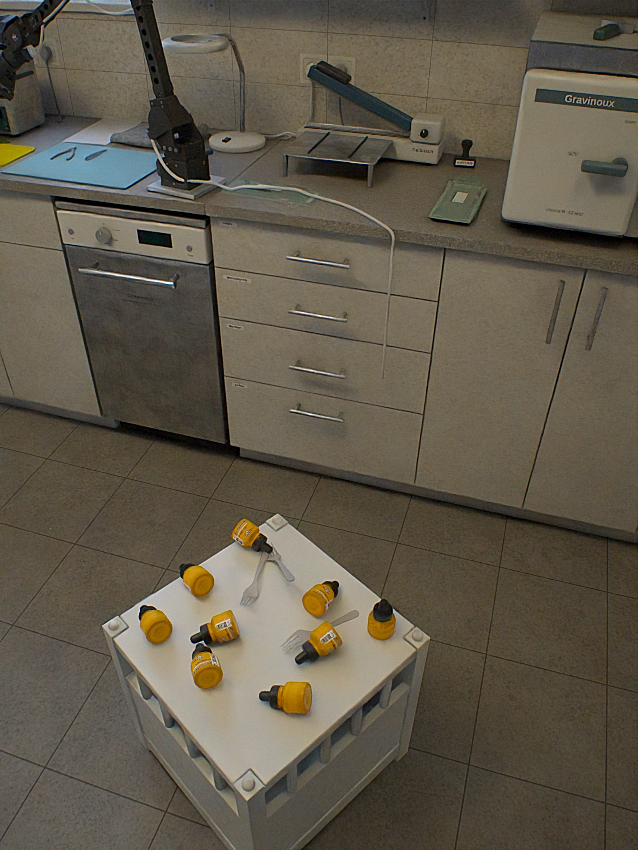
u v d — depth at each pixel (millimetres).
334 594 1324
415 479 2108
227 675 1216
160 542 2043
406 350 1818
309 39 1964
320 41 1959
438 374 1833
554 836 1421
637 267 1487
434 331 1770
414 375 1857
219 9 1986
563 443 1844
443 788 1499
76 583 1921
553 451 1869
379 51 1929
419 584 1935
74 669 1714
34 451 2351
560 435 1832
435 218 1656
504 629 1821
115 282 1963
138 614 1313
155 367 2115
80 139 2114
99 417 2442
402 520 2124
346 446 2085
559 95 1347
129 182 1810
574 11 1730
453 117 1977
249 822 1102
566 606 1879
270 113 2130
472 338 1738
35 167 1903
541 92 1354
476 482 2017
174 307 1954
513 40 1812
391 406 1943
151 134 1709
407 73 1942
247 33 2004
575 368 1701
